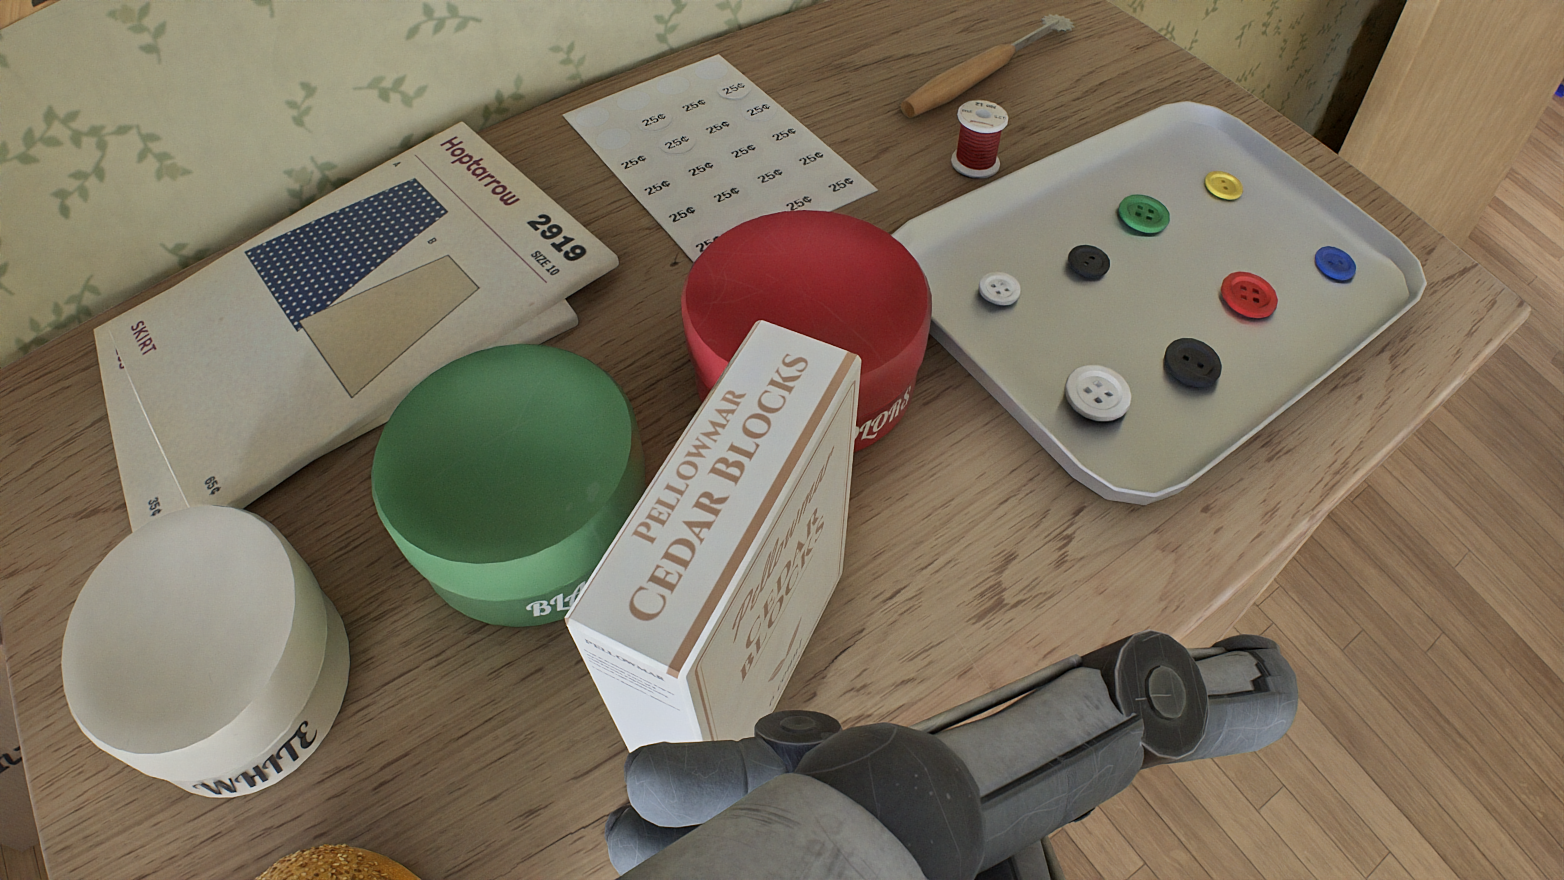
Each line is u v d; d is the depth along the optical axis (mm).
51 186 380
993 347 400
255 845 282
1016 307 414
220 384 378
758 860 81
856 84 517
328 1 409
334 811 291
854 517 357
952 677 320
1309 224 450
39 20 328
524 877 281
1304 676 1263
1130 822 1156
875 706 315
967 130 451
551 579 305
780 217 380
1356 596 1333
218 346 391
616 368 399
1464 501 1427
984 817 95
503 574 294
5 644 321
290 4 398
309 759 301
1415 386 393
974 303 415
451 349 387
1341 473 366
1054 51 541
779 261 367
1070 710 109
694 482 223
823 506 267
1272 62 999
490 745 306
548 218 433
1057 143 487
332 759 301
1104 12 571
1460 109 1100
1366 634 1296
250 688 265
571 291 411
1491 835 1108
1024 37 529
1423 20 841
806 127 493
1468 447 1492
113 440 370
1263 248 439
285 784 295
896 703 315
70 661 267
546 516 301
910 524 355
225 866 277
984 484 365
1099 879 1115
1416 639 1288
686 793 141
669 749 145
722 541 214
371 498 362
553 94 526
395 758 302
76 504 359
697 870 80
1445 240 452
